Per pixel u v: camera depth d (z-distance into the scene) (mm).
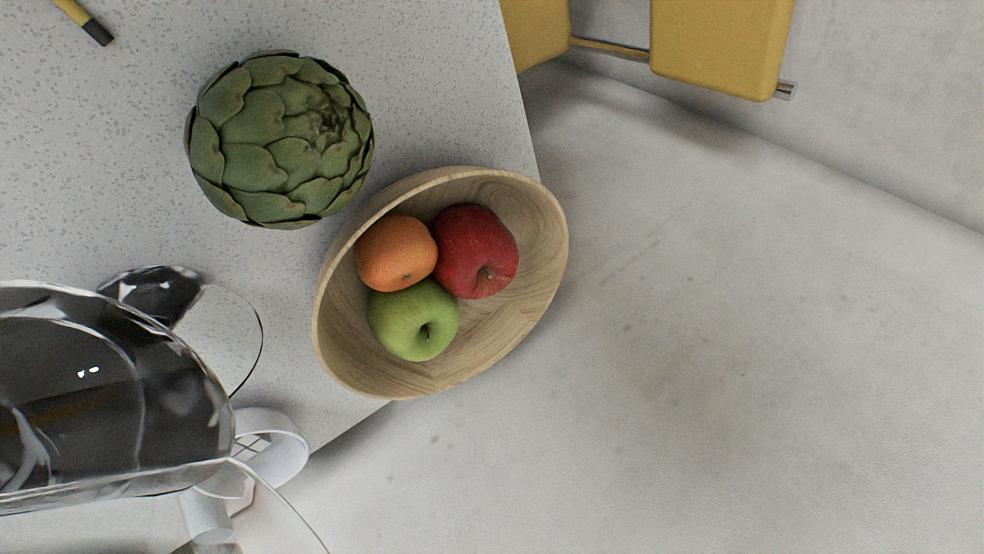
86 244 230
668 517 353
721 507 346
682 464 380
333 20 239
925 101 418
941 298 403
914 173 468
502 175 288
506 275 344
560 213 342
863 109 482
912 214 479
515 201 365
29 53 171
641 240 574
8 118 179
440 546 387
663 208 602
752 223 541
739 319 459
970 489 296
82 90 191
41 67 177
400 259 288
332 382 417
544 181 710
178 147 231
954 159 422
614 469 395
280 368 370
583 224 623
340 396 435
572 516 376
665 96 780
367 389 346
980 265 412
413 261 294
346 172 200
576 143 759
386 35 261
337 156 190
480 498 409
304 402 411
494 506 401
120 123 208
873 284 437
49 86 182
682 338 465
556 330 518
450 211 340
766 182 581
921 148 447
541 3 584
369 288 361
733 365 428
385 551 395
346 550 404
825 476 336
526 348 513
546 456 421
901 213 484
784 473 348
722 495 352
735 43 422
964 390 342
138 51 195
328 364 303
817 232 503
